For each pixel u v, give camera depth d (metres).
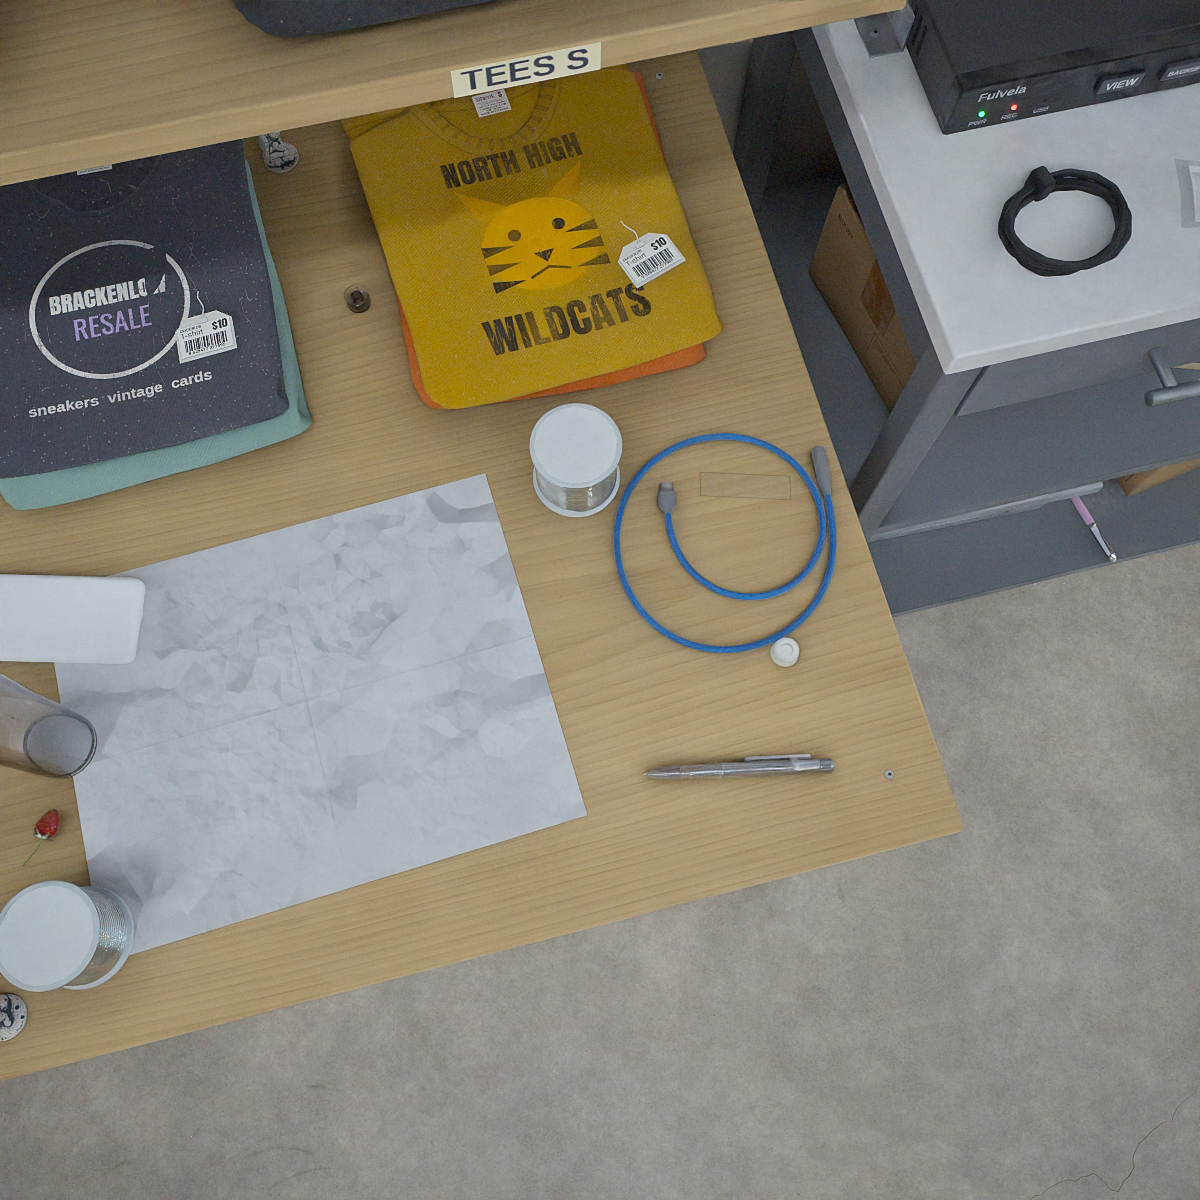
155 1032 0.795
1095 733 1.638
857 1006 1.522
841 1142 1.471
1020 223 0.839
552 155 0.969
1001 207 0.843
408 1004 1.518
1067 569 1.576
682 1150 1.467
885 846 0.838
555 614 0.891
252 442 0.913
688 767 0.844
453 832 0.838
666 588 0.898
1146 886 1.573
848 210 1.122
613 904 0.824
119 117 0.546
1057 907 1.563
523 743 0.858
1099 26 0.830
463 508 0.916
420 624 0.886
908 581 1.568
